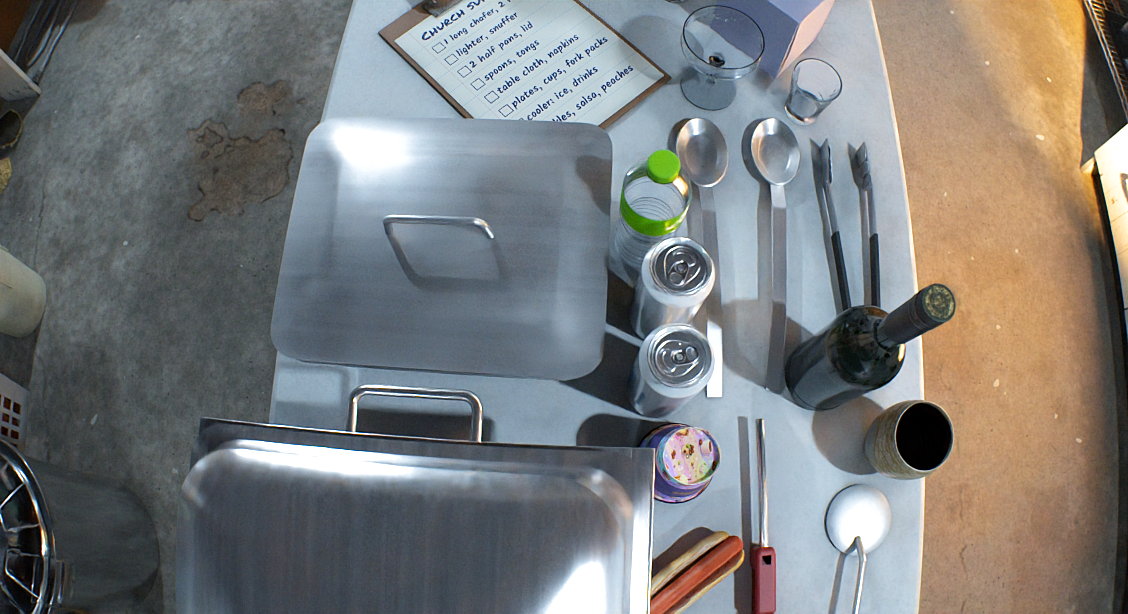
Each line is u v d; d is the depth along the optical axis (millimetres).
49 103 1756
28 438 1461
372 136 722
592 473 487
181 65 1775
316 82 1745
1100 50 1860
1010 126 1743
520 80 863
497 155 709
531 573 419
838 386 641
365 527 426
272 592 410
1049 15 1887
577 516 438
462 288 670
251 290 1584
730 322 786
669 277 627
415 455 504
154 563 1367
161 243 1617
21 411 1447
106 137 1711
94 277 1590
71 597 979
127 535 1269
